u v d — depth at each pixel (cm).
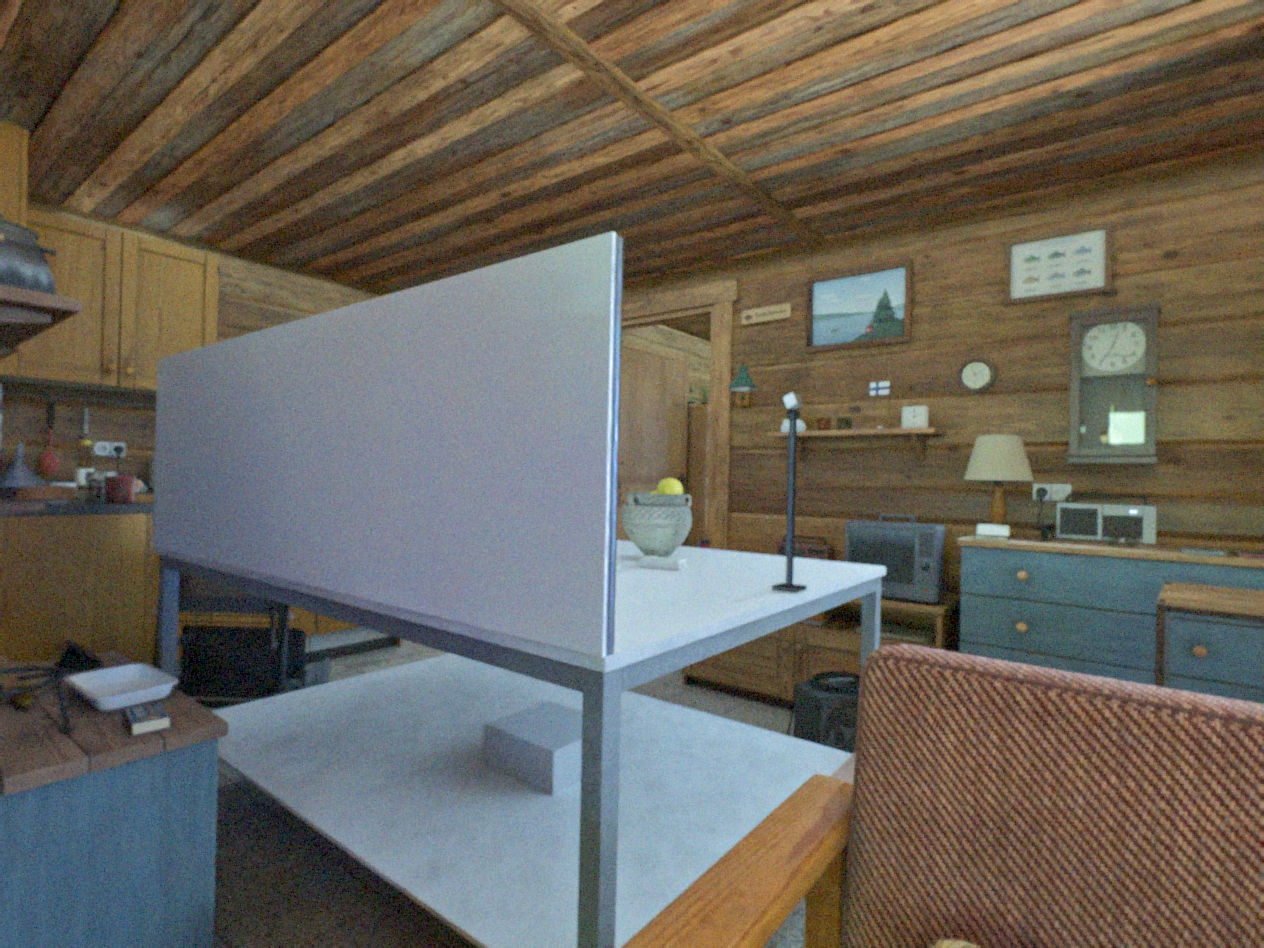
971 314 284.6
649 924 60.1
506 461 100.4
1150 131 219.1
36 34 183.9
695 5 165.8
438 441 111.2
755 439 348.4
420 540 113.9
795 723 234.0
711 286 364.6
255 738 192.4
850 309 316.8
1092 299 257.8
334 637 356.1
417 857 134.7
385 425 121.5
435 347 112.3
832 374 322.9
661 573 167.6
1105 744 65.3
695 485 498.8
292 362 145.1
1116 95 200.7
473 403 105.6
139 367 302.0
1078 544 232.0
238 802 199.9
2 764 112.7
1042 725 68.8
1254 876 57.5
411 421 116.3
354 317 129.1
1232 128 216.2
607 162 249.4
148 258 304.1
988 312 280.5
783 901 64.8
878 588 189.1
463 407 107.2
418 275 397.3
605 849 90.3
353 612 130.2
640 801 160.2
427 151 244.1
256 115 222.0
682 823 150.4
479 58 188.9
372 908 152.7
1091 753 65.9
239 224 323.1
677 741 197.4
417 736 196.6
